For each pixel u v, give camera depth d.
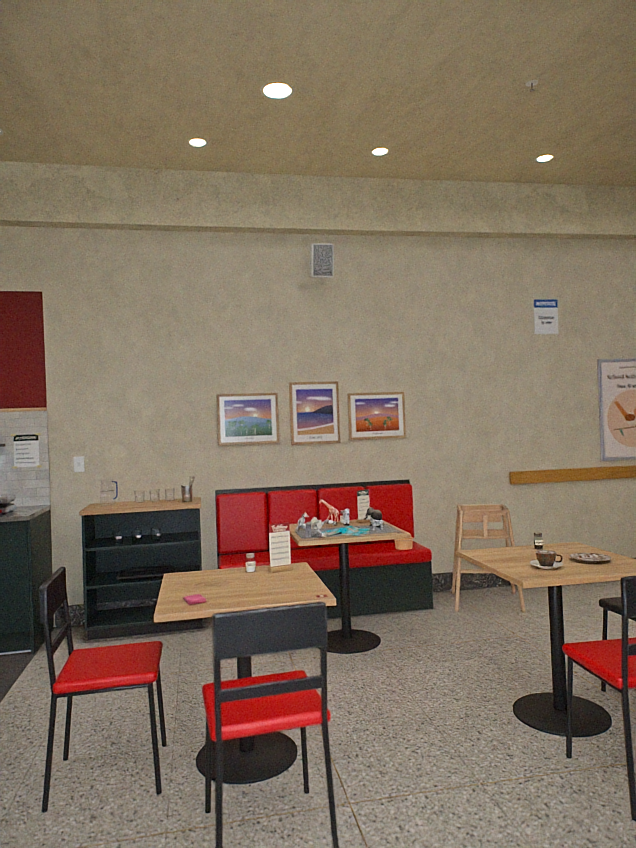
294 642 2.056
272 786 2.543
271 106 3.931
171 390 4.933
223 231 5.000
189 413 4.957
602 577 2.732
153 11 3.026
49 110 3.903
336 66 3.526
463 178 5.207
